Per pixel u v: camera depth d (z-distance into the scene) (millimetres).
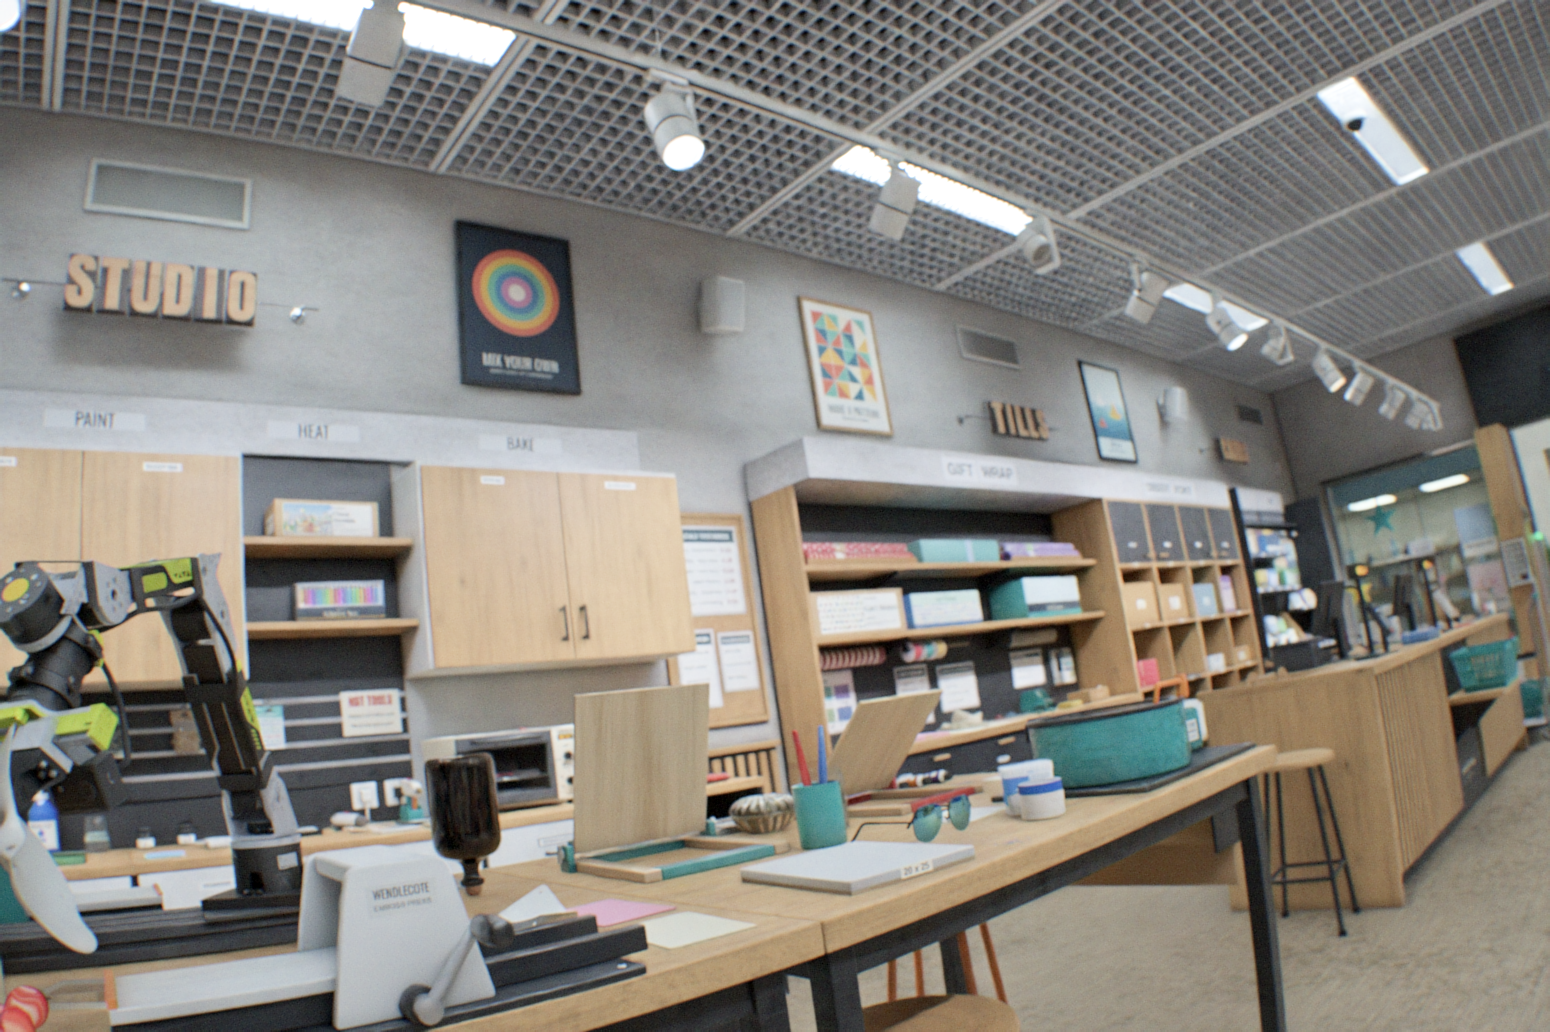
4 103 2737
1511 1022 1830
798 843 1549
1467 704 3827
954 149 4348
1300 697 3350
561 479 3519
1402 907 2960
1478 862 3192
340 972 666
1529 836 3300
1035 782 1445
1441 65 3699
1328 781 3237
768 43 3418
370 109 3353
